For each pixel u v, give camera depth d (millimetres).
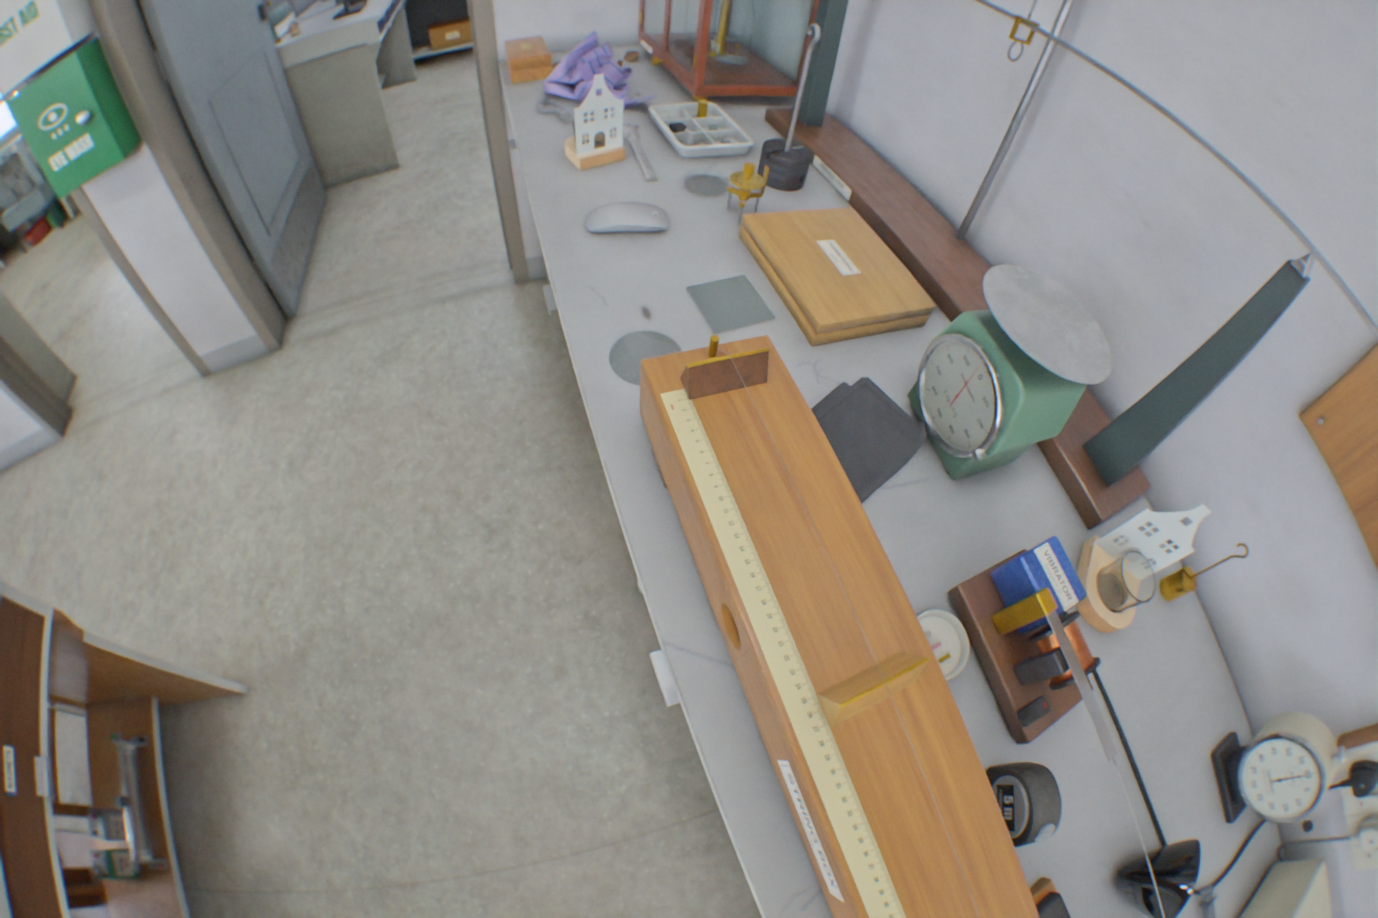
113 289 1664
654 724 1056
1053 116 499
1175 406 378
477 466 1351
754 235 635
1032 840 271
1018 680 368
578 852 889
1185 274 405
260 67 1227
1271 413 335
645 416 472
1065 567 375
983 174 654
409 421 1406
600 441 490
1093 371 362
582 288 599
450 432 1399
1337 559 260
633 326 572
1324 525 278
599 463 1389
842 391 545
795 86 934
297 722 936
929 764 280
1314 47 150
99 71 503
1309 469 294
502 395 1479
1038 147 543
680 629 405
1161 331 458
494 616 1148
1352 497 237
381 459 1332
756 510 369
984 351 411
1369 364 204
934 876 239
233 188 1135
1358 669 217
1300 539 308
